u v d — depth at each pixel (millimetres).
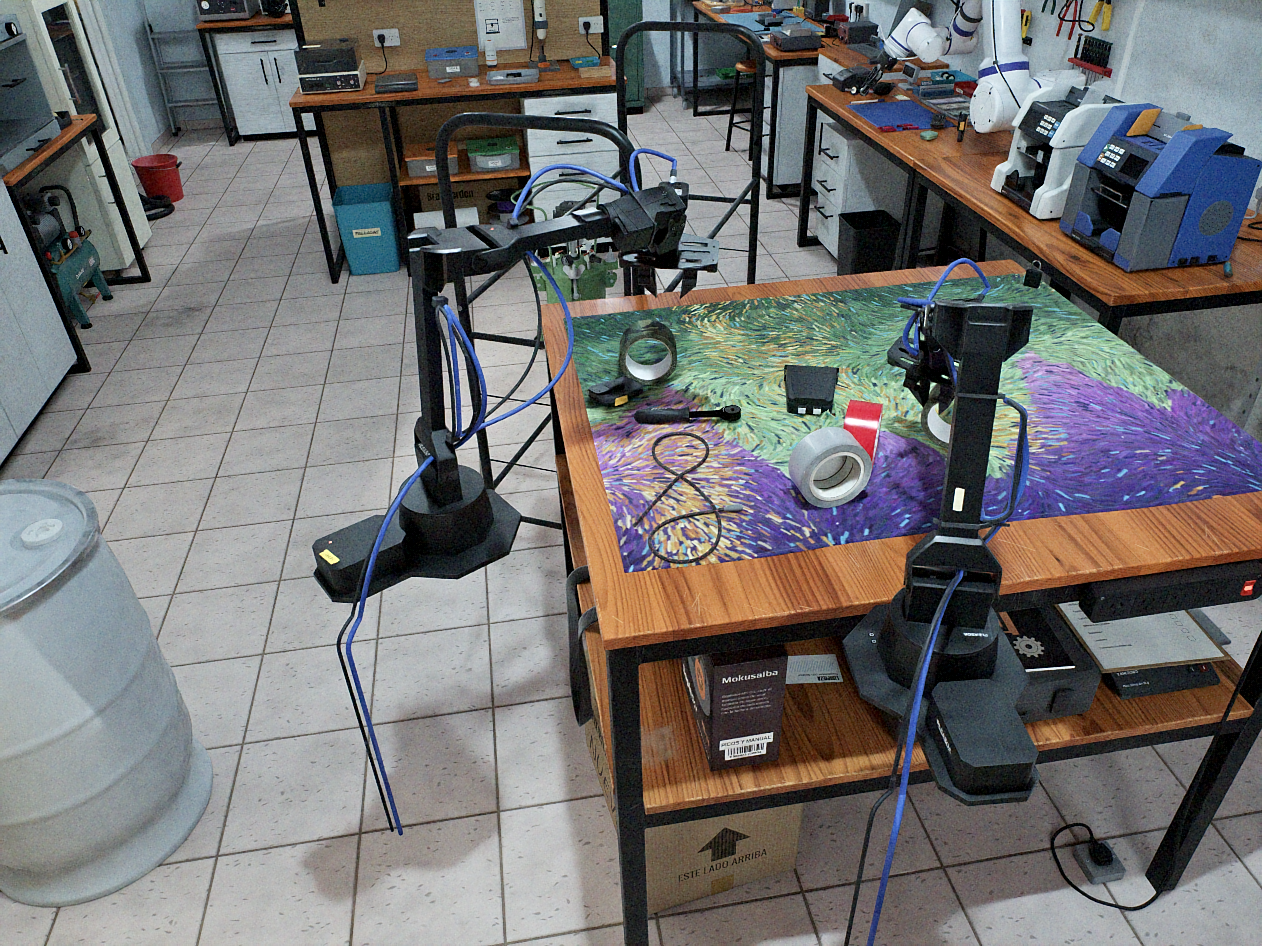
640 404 1664
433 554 1317
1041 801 2011
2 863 1809
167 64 6814
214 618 2573
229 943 1808
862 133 3743
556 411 2143
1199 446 1497
